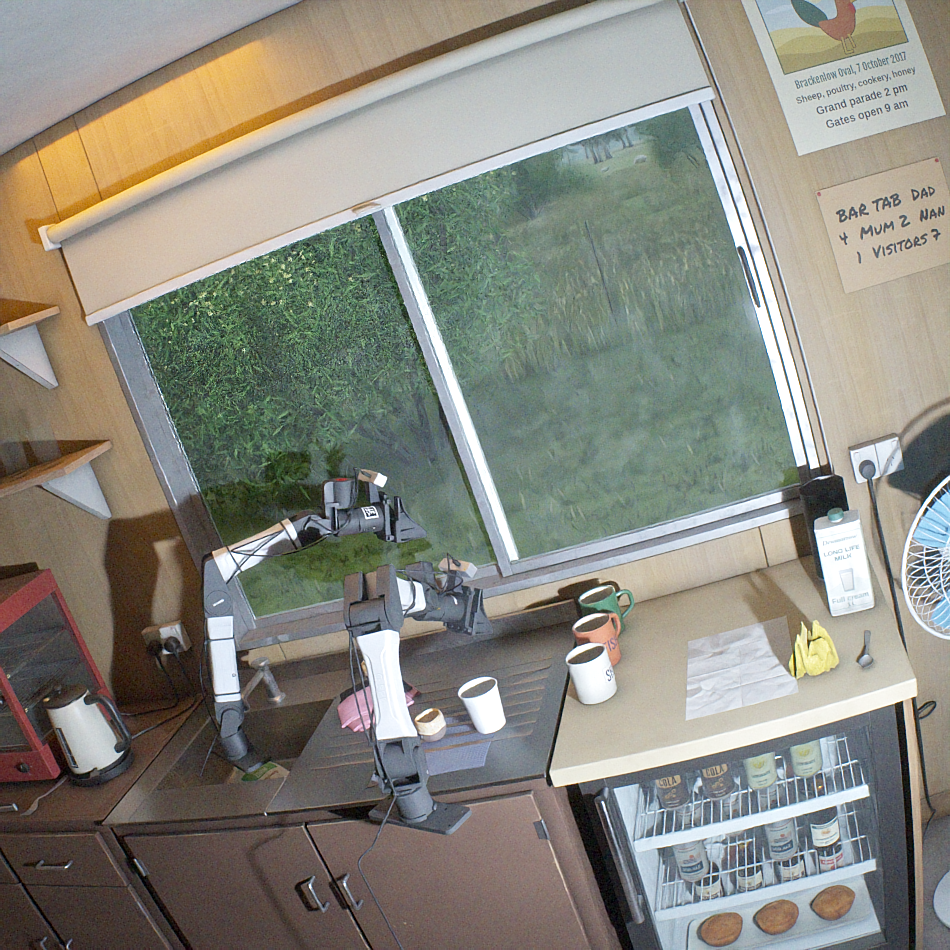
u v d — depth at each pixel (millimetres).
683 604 2088
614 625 2061
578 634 1946
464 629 2086
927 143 1754
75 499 2373
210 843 1921
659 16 1820
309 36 2035
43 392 2454
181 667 2513
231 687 2088
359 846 1818
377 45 2005
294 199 2124
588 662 1808
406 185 2054
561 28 1848
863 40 1731
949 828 2069
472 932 1817
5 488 2296
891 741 1531
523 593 2261
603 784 1698
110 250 2272
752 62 1814
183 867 1968
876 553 2016
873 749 1549
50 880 2121
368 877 1837
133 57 1950
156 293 2261
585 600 2119
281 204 2135
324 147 2075
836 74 1770
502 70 1935
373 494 2161
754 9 1779
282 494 8827
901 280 1849
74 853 2058
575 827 1768
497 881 1761
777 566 2071
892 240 1830
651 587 2177
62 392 2438
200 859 1945
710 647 1860
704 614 2004
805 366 1956
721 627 1919
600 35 1863
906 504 1968
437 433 9001
